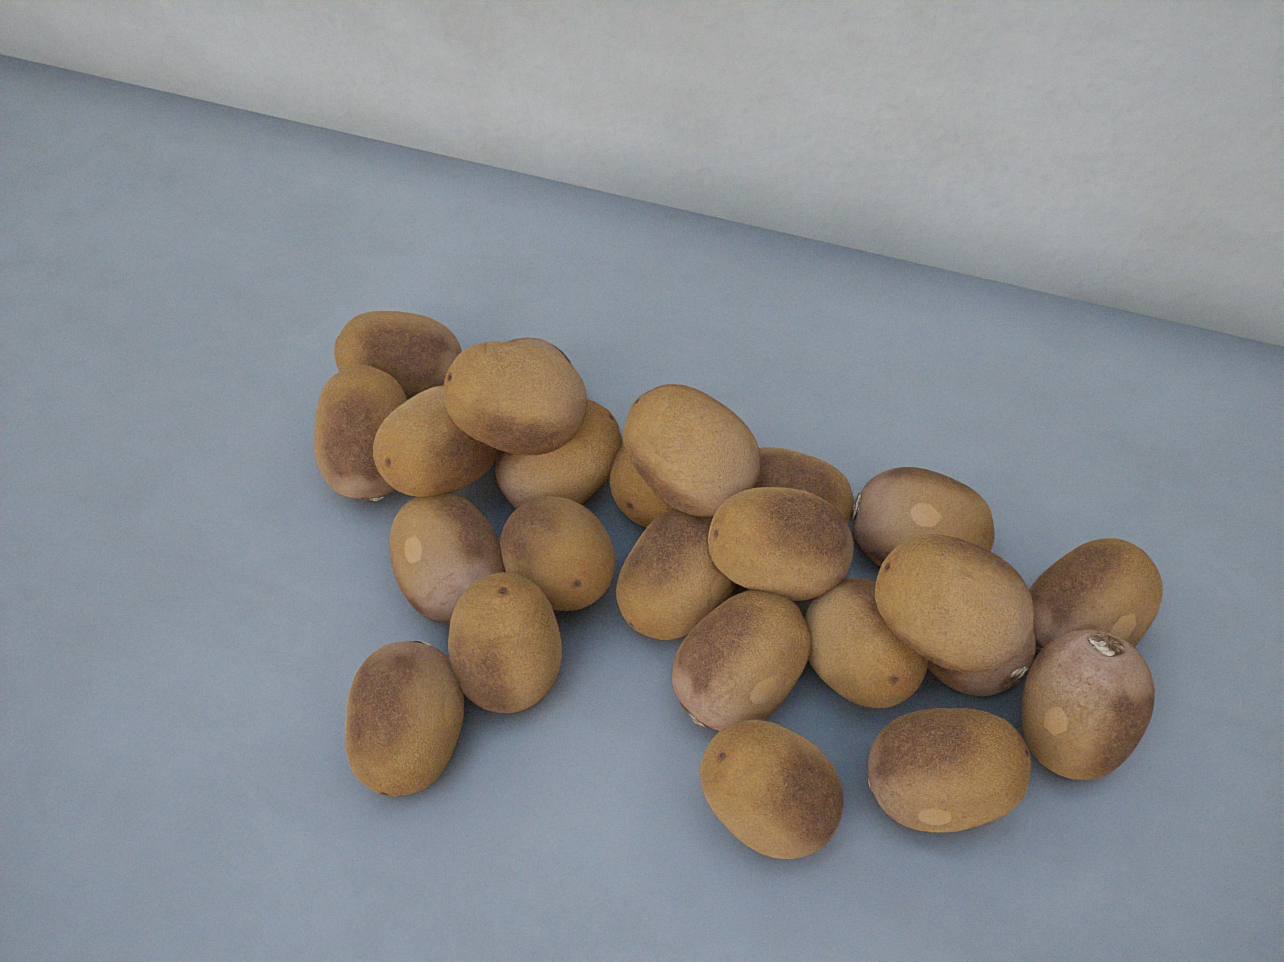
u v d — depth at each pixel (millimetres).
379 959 518
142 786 565
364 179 803
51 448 680
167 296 745
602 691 588
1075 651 525
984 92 644
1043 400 686
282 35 782
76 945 524
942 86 650
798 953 517
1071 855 538
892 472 606
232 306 740
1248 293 685
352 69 784
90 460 674
